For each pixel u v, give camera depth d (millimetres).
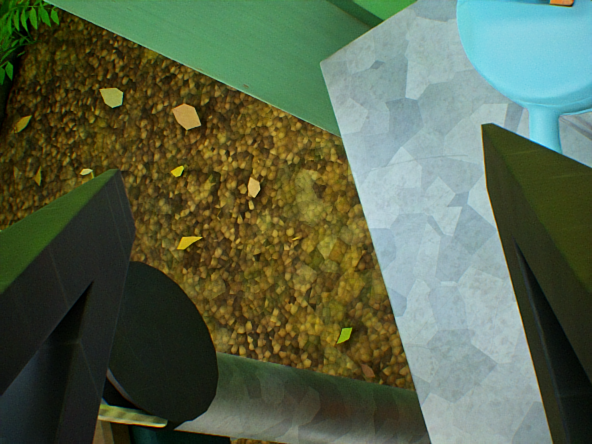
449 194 524
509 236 146
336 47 637
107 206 156
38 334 133
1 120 2531
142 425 488
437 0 553
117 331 485
